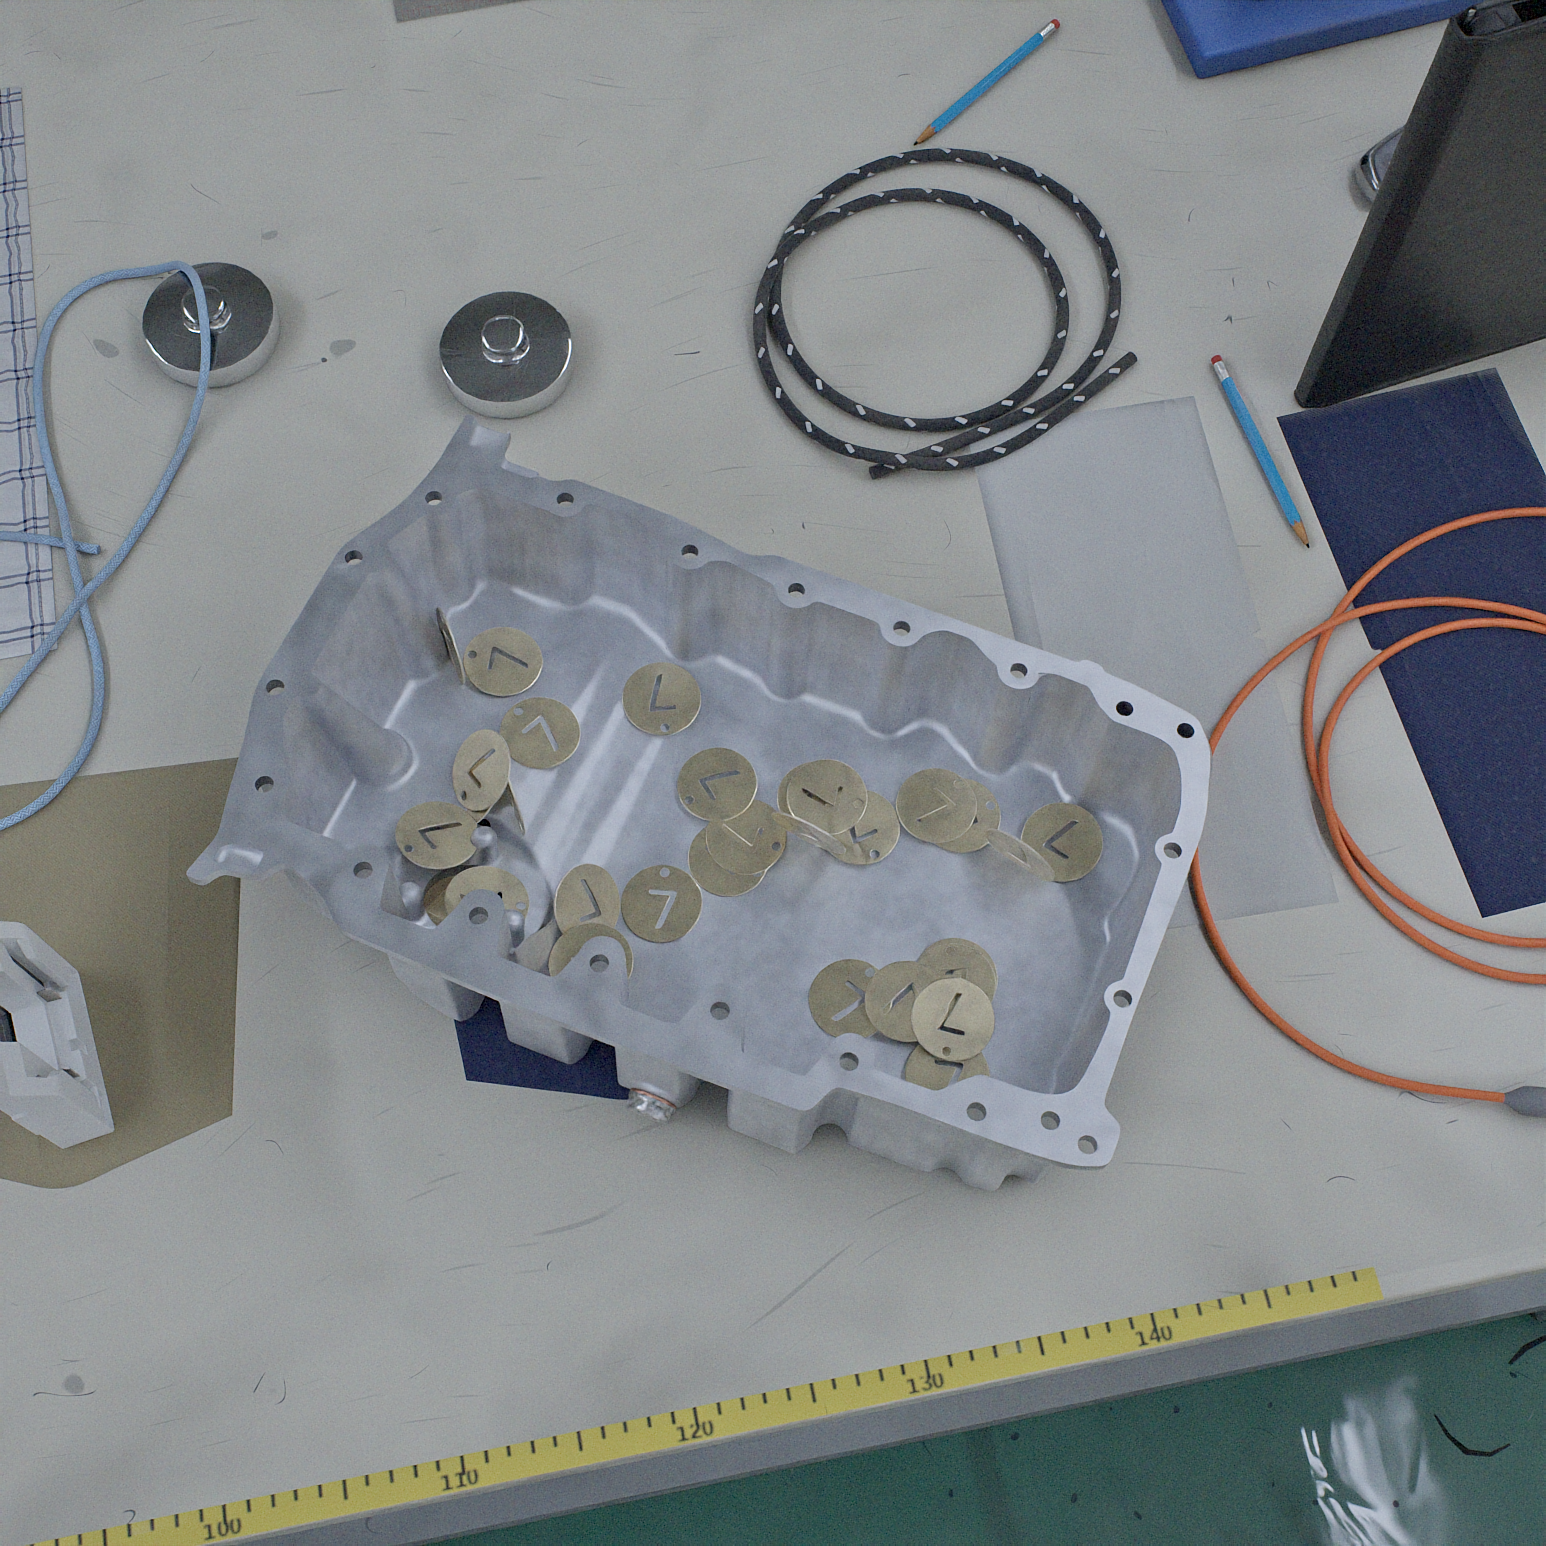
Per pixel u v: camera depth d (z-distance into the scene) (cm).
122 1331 83.9
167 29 110.8
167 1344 83.7
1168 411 100.3
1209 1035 88.1
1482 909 90.0
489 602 95.0
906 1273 84.4
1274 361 101.5
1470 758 92.8
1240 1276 84.1
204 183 106.7
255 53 110.0
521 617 94.7
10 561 98.0
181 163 107.2
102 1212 85.8
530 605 95.0
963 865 90.7
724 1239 85.0
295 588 97.3
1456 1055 87.6
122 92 109.1
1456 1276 84.0
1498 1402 163.5
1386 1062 87.6
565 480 89.6
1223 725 93.2
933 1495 161.3
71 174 107.0
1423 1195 85.3
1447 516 97.7
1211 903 90.3
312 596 86.2
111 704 95.0
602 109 108.2
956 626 86.9
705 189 106.1
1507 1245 84.5
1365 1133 86.4
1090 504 98.3
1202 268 103.7
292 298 103.8
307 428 100.7
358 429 100.7
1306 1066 87.5
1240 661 94.9
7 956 82.6
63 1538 80.8
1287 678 94.7
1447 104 80.0
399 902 83.2
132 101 108.9
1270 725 93.6
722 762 92.3
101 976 89.7
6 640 96.3
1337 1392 164.0
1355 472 98.8
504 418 100.8
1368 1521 160.2
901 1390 82.5
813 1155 86.3
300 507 99.0
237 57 109.9
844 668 90.9
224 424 100.9
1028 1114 76.7
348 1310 84.1
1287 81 108.3
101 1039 88.6
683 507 98.7
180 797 93.0
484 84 109.0
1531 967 89.1
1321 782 91.8
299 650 84.9
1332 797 92.4
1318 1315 83.7
